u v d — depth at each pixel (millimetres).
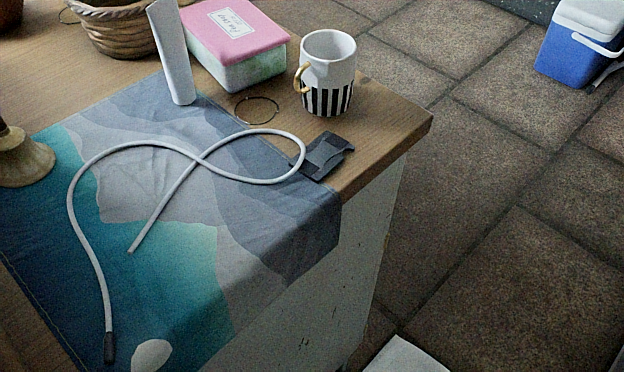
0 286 552
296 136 712
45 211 619
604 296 1556
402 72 2285
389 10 2630
